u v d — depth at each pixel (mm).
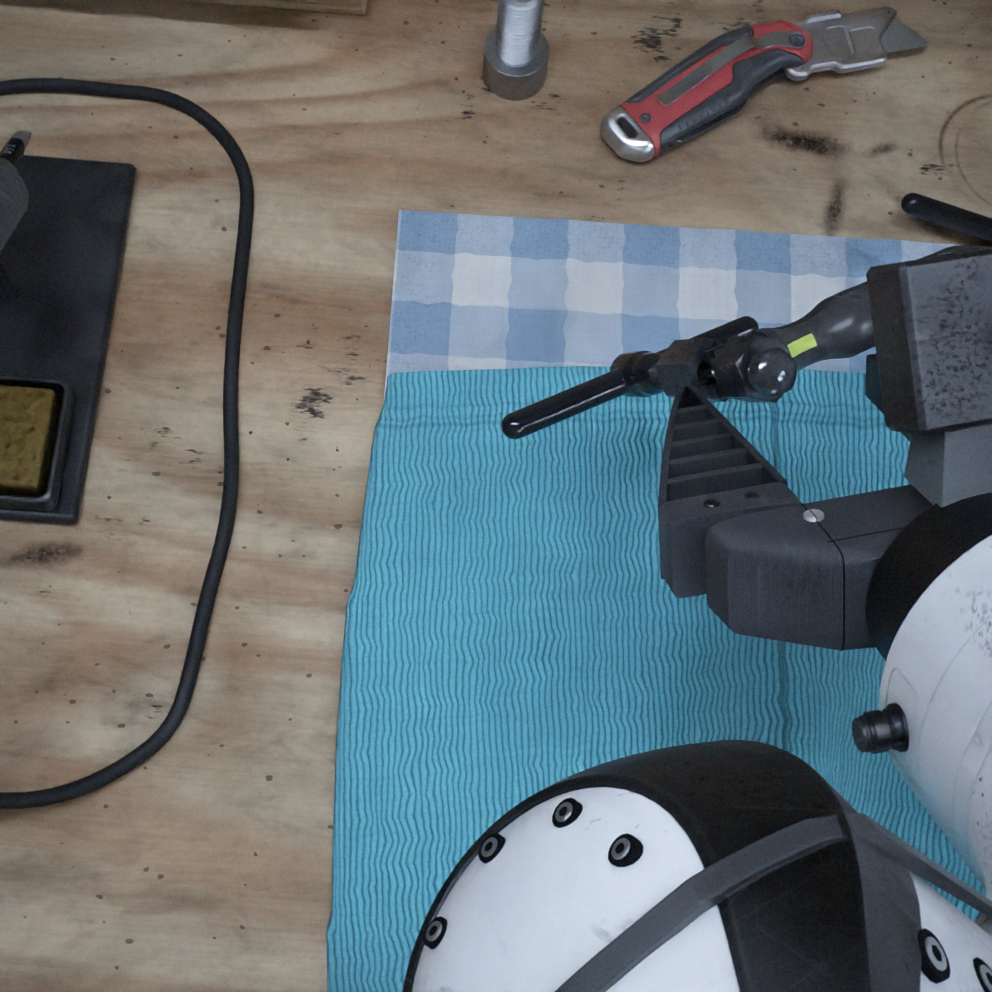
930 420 372
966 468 386
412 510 657
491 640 640
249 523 658
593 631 643
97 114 720
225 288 694
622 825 249
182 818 616
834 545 404
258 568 651
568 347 689
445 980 254
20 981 593
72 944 598
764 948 224
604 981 228
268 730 629
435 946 262
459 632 641
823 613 408
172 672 635
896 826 622
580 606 646
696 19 752
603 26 749
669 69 720
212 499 660
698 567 436
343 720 627
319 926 605
